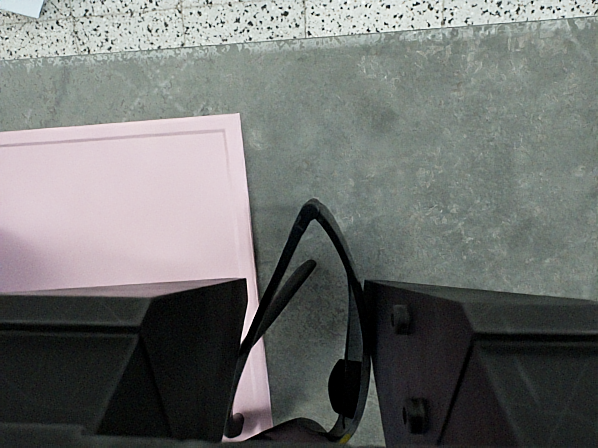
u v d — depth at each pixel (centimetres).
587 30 11.8
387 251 14.7
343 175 14.3
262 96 14.1
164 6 96.2
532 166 13.0
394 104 13.3
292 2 90.6
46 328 5.2
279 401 17.4
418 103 13.2
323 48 13.3
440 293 7.1
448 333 5.8
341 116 13.7
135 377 5.1
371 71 13.2
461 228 13.9
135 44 100.0
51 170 16.3
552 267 13.7
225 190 15.0
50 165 16.2
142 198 15.8
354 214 14.5
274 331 16.5
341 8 89.0
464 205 13.7
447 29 12.5
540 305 5.3
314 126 14.0
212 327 9.1
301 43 13.4
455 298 6.0
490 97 12.7
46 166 16.3
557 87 12.3
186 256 16.1
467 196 13.6
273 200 15.0
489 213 13.6
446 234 14.1
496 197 13.5
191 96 14.6
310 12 90.4
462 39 12.4
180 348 6.8
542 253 13.6
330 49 13.2
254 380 17.1
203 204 15.4
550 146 12.7
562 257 13.6
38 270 17.7
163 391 6.0
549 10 81.8
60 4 101.0
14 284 18.2
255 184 15.0
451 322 5.7
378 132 13.6
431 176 13.7
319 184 14.5
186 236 15.9
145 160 15.4
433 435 6.5
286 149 14.4
